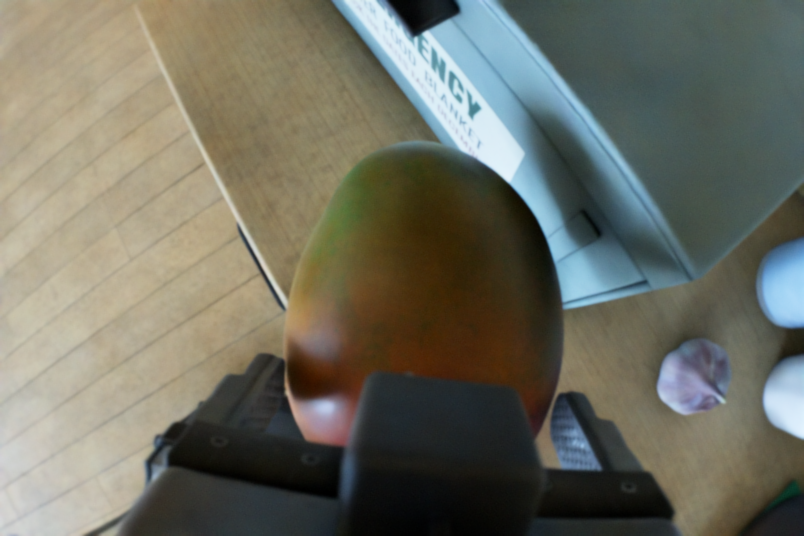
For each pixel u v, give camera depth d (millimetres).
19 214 1390
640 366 379
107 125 1408
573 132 200
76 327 1337
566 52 186
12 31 1489
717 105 181
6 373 1330
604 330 384
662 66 184
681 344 379
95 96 1424
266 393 182
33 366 1329
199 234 1353
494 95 250
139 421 1298
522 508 81
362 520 82
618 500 107
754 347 375
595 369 380
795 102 180
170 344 1320
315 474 109
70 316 1342
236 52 424
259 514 91
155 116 1403
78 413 1306
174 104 1404
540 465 82
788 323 352
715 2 187
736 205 176
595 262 261
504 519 81
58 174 1398
